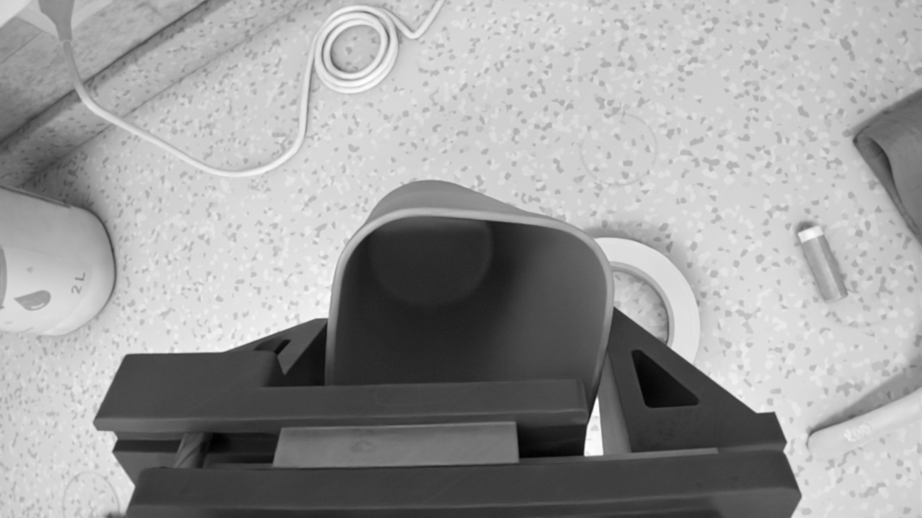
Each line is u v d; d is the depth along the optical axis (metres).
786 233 0.416
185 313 0.528
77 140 0.584
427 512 0.096
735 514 0.097
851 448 0.374
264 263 0.515
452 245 0.243
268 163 0.522
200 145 0.552
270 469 0.102
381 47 0.506
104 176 0.578
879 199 0.403
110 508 0.519
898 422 0.358
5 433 0.564
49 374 0.559
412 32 0.510
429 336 0.223
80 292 0.515
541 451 0.115
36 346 0.569
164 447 0.118
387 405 0.111
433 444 0.107
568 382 0.112
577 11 0.480
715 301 0.421
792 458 0.392
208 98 0.559
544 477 0.098
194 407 0.113
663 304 0.423
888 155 0.377
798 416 0.395
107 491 0.522
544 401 0.109
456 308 0.243
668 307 0.404
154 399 0.115
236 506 0.097
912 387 0.379
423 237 0.241
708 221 0.431
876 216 0.401
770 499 0.094
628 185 0.449
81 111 0.550
